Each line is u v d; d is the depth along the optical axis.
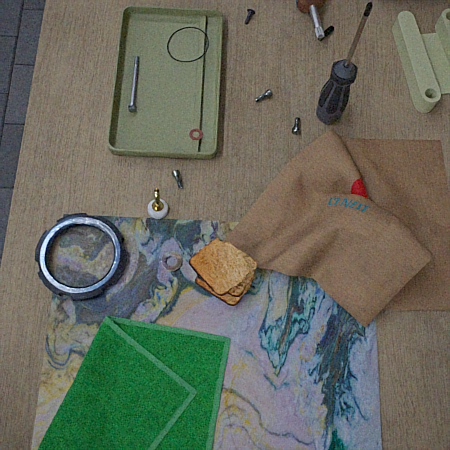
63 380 0.628
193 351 0.641
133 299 0.660
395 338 0.657
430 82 0.740
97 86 0.752
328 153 0.683
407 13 0.775
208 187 0.710
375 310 0.646
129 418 0.614
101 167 0.715
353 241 0.645
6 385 0.626
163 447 0.607
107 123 0.735
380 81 0.769
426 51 0.783
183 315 0.656
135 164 0.717
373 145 0.734
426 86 0.738
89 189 0.704
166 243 0.683
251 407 0.625
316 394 0.632
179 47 0.772
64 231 0.684
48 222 0.689
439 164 0.729
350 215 0.649
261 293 0.667
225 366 0.637
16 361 0.635
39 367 0.634
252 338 0.650
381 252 0.636
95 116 0.738
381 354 0.650
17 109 1.729
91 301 0.658
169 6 0.797
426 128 0.747
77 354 0.638
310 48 0.782
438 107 0.758
